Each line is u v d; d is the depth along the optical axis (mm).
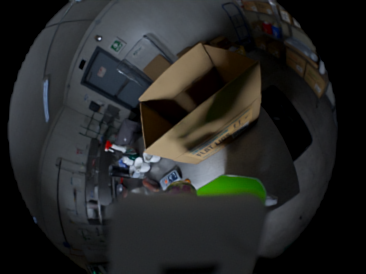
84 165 1872
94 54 1245
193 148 308
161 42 1492
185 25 1218
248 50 1305
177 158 332
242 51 1062
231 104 200
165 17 1033
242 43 1341
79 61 1189
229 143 404
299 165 433
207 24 1182
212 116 213
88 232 862
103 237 1049
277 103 482
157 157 606
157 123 409
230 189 196
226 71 306
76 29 425
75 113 2152
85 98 2015
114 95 2381
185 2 744
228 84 154
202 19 1087
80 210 1122
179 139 243
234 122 267
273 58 885
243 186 178
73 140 1858
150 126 351
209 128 247
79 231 654
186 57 313
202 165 455
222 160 402
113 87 2177
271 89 461
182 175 502
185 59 319
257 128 339
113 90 2248
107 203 1441
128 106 2733
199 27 1256
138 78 2178
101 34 962
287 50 382
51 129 1294
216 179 230
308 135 197
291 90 657
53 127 1367
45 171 794
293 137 332
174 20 1109
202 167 451
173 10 909
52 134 1298
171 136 224
